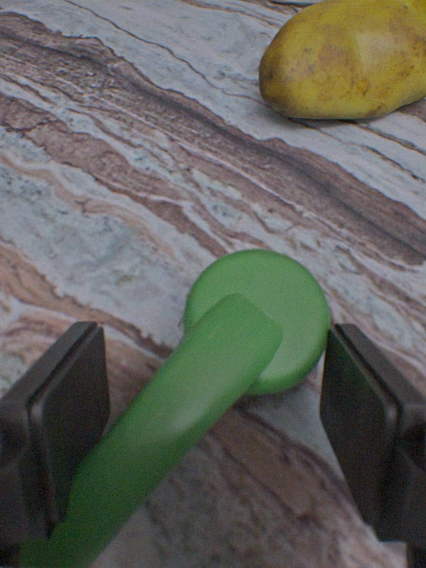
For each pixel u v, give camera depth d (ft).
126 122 0.598
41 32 0.720
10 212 0.505
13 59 0.674
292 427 0.384
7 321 0.430
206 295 0.328
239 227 0.505
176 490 0.353
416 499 0.192
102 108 0.613
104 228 0.497
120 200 0.521
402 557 0.331
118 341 0.423
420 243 0.502
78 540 0.235
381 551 0.333
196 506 0.348
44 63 0.670
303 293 0.327
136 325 0.433
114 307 0.443
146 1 0.787
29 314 0.435
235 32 0.737
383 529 0.225
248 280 0.332
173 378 0.279
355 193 0.541
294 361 0.305
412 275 0.477
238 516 0.345
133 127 0.593
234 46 0.712
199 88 0.646
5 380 0.397
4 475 0.186
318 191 0.540
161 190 0.531
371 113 0.569
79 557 0.233
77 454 0.261
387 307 0.454
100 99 0.624
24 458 0.199
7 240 0.483
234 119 0.609
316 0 0.782
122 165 0.552
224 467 0.365
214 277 0.334
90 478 0.248
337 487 0.359
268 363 0.304
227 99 0.633
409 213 0.526
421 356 0.425
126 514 0.245
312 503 0.351
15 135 0.577
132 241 0.488
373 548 0.335
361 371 0.247
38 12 0.757
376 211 0.526
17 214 0.504
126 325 0.433
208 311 0.321
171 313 0.442
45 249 0.478
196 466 0.364
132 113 0.609
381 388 0.225
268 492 0.355
